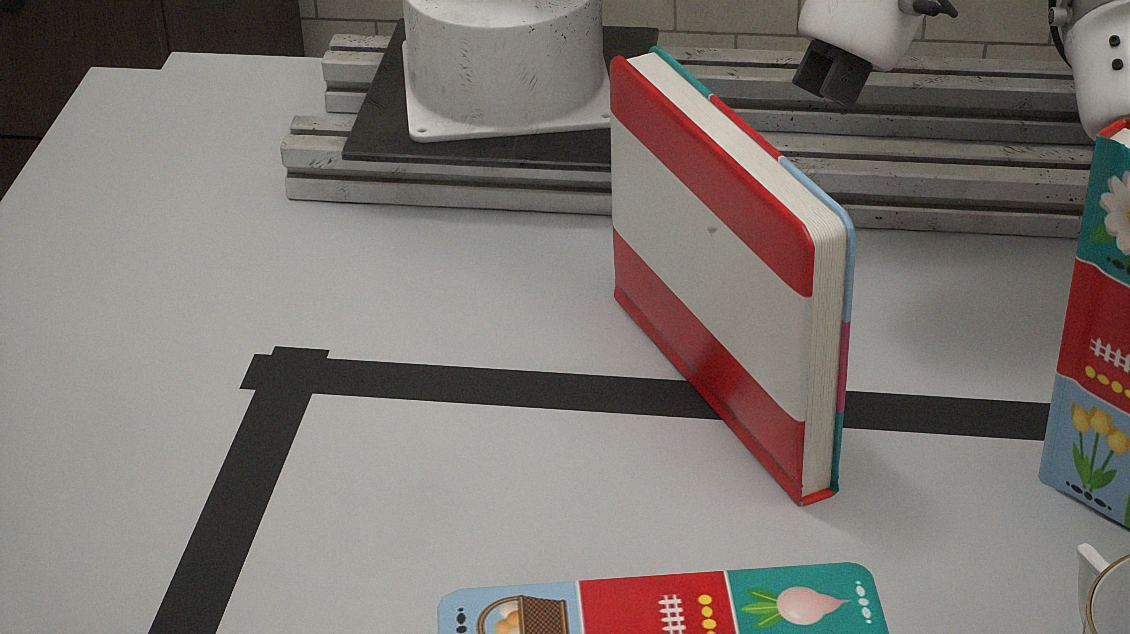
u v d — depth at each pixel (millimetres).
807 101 1284
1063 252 1172
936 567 957
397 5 2470
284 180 1236
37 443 1054
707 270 1004
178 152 1295
